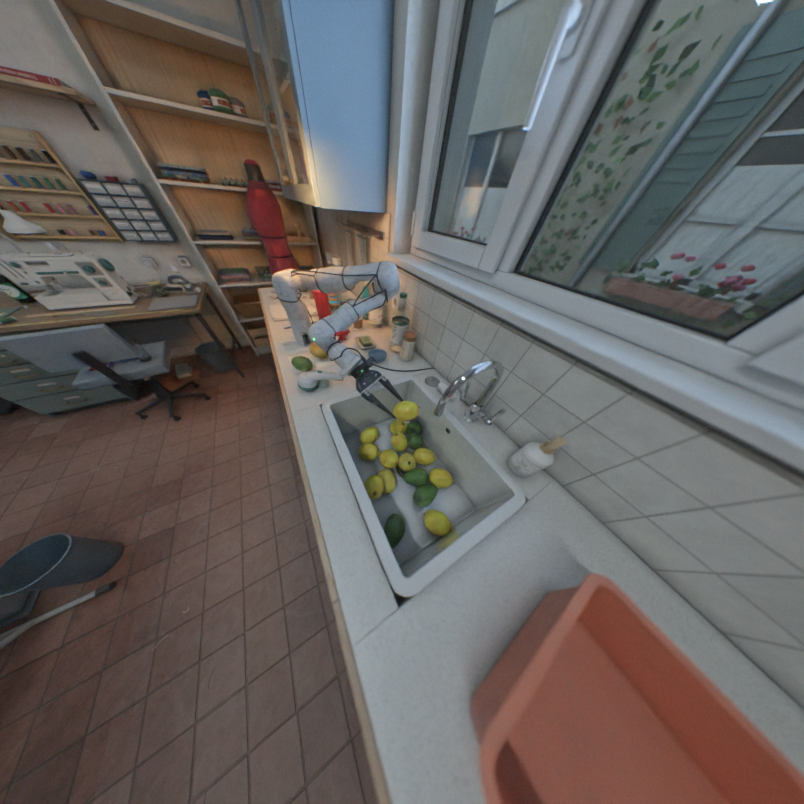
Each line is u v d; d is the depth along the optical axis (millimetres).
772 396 310
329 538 433
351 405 748
